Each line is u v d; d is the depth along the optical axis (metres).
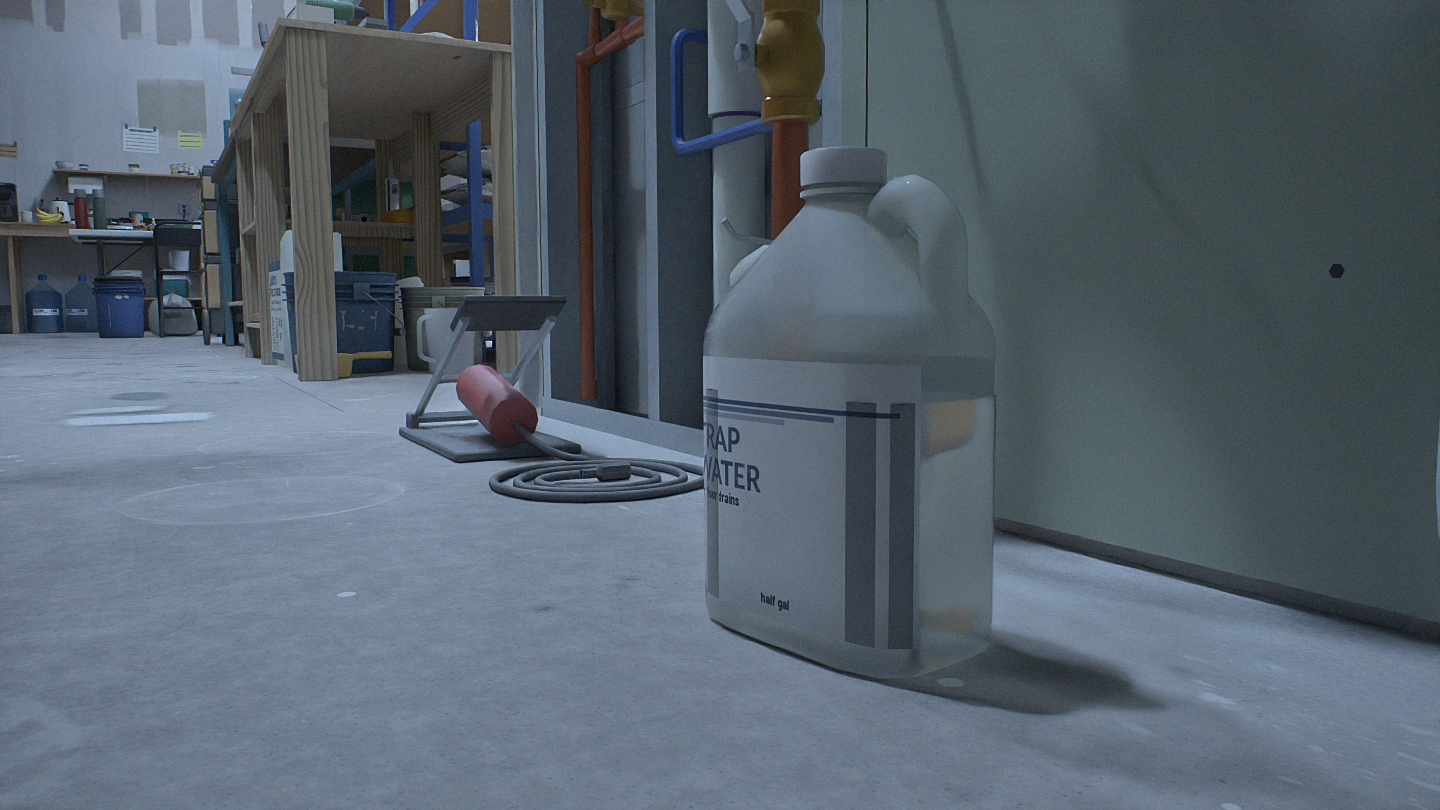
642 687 0.465
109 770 0.383
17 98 8.845
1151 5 0.636
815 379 0.479
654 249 1.272
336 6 3.043
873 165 0.504
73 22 8.999
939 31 0.804
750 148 1.158
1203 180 0.611
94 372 2.951
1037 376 0.732
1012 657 0.502
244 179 3.818
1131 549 0.687
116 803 0.358
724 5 1.141
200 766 0.386
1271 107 0.572
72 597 0.617
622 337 1.675
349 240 3.989
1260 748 0.397
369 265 5.581
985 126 0.765
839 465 0.471
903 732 0.414
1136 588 0.624
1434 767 0.380
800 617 0.496
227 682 0.474
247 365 3.290
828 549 0.480
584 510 0.876
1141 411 0.656
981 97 0.767
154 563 0.700
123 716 0.435
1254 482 0.591
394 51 2.678
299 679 0.477
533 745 0.403
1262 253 0.581
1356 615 0.560
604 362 1.665
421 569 0.679
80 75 9.051
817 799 0.358
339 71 2.897
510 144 2.719
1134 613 0.573
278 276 3.083
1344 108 0.538
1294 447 0.570
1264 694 0.452
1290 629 0.543
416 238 3.524
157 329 7.550
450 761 0.389
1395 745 0.399
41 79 8.917
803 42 0.766
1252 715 0.429
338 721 0.428
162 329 7.017
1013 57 0.738
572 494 0.910
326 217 2.513
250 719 0.431
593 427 1.469
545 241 1.614
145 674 0.485
